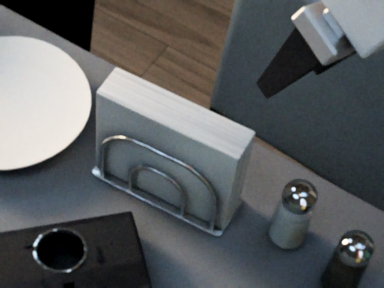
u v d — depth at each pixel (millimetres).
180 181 875
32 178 924
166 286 865
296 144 1128
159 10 2098
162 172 870
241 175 857
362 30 444
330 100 1055
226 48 1109
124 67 1987
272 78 506
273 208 928
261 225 915
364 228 922
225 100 1159
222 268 882
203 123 824
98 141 895
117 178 928
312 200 839
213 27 2080
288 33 1036
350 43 461
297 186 840
